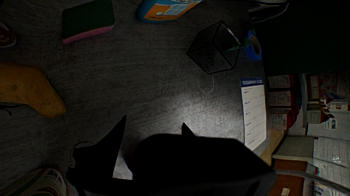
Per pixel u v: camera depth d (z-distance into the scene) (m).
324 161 3.413
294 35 0.389
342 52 0.293
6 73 0.086
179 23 0.299
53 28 0.150
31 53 0.134
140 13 0.230
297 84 0.880
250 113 0.453
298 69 0.434
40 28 0.139
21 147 0.127
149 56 0.260
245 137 0.435
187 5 0.217
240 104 0.421
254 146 0.476
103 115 0.215
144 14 0.227
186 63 0.307
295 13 0.349
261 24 0.529
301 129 2.896
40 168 0.126
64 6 0.155
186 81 0.306
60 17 0.154
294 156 2.249
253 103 0.467
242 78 0.428
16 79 0.088
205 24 0.346
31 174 0.113
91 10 0.167
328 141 3.260
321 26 0.310
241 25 0.457
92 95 0.205
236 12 0.449
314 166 3.657
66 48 0.176
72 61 0.185
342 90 0.612
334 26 0.296
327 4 0.299
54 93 0.123
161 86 0.273
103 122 0.214
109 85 0.221
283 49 0.477
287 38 0.434
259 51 0.479
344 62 0.293
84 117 0.198
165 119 0.277
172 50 0.288
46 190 0.093
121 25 0.229
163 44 0.276
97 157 0.094
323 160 3.428
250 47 0.431
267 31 0.517
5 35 0.114
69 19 0.145
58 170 0.148
